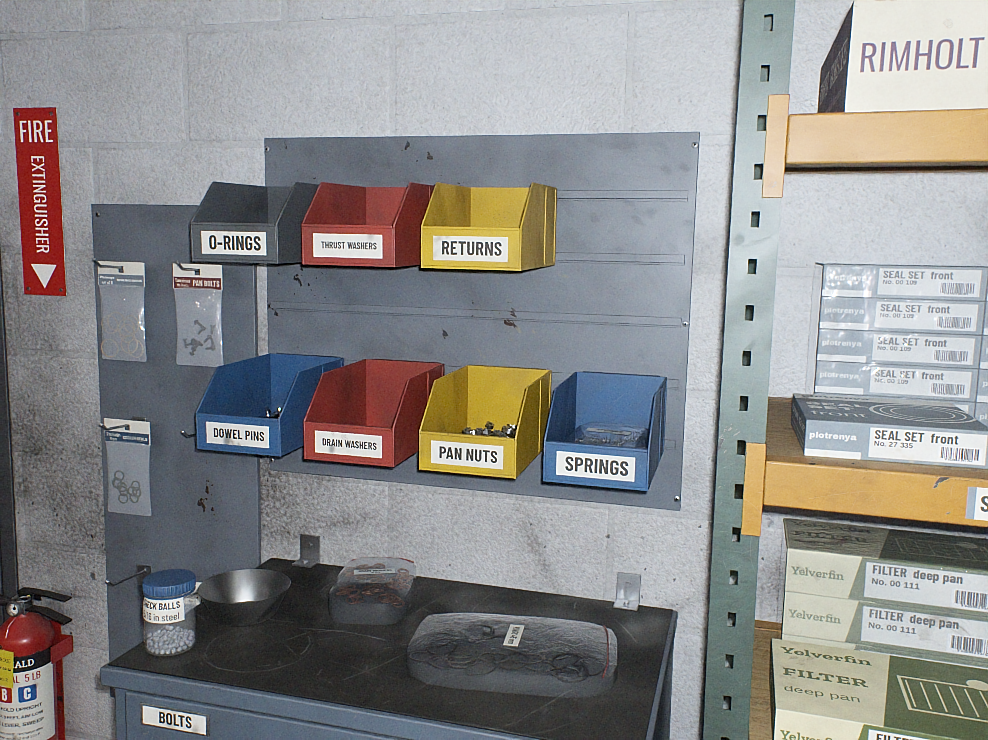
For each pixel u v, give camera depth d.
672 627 1.426
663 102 1.403
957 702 1.086
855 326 1.160
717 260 1.411
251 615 1.383
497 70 1.470
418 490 1.610
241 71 1.598
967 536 1.363
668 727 1.477
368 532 1.646
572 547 1.539
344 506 1.653
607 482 1.246
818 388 1.183
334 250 1.316
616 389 1.454
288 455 1.657
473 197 1.480
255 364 1.577
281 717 1.199
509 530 1.567
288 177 1.584
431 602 1.496
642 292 1.437
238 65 1.598
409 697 1.185
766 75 1.055
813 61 1.337
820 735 1.047
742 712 1.023
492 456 1.288
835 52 1.087
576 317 1.462
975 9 0.909
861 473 0.951
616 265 1.443
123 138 1.683
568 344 1.482
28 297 1.788
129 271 1.655
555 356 1.491
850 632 1.231
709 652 1.025
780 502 0.978
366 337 1.582
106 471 1.772
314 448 1.368
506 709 1.160
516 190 1.458
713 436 1.448
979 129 0.880
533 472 1.528
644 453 1.226
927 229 1.323
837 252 1.361
